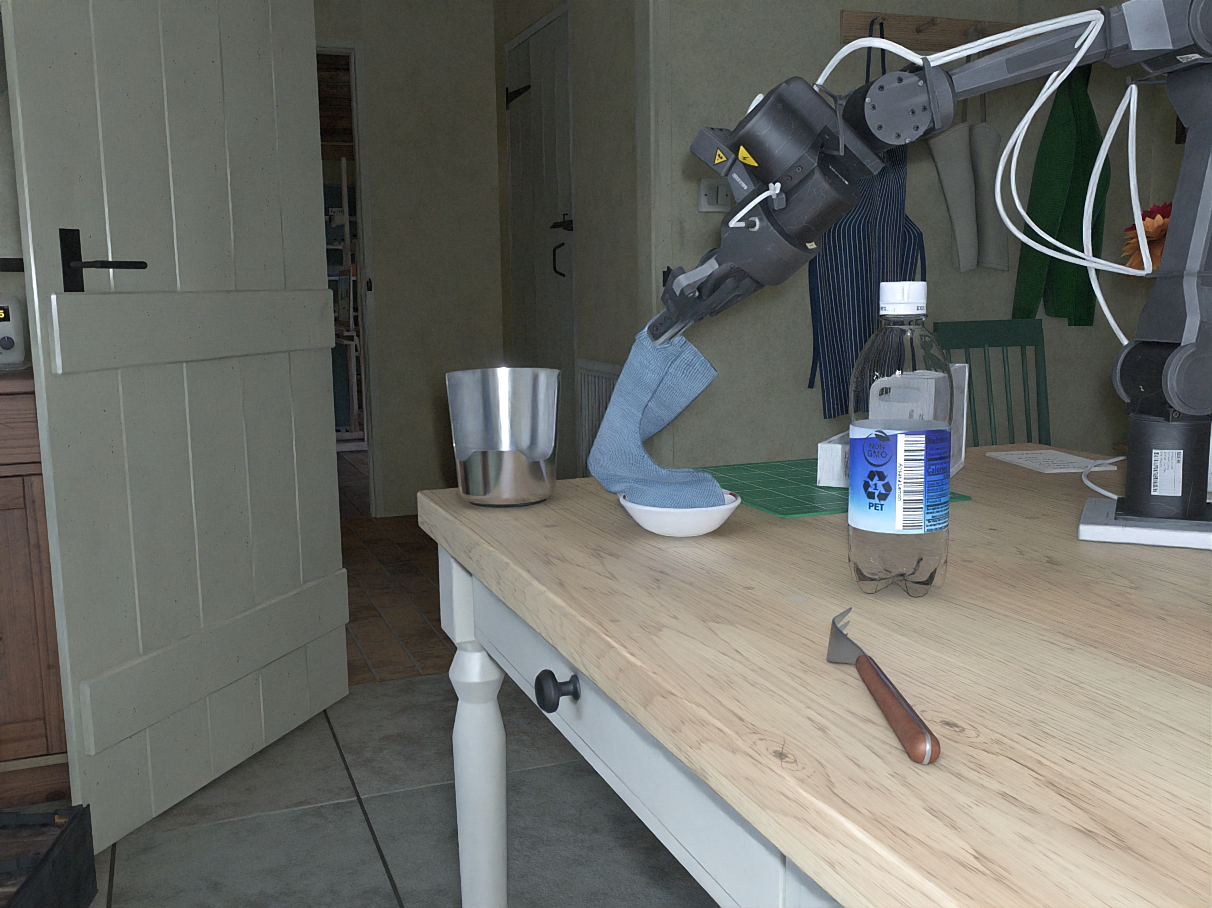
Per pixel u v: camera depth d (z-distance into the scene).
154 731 2.148
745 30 2.973
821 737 0.562
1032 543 0.966
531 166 4.568
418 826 2.133
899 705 0.561
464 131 4.937
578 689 0.900
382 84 4.789
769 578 0.866
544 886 1.912
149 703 2.101
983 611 0.771
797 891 0.598
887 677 0.604
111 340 1.981
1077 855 0.443
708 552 0.953
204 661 2.244
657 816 0.767
